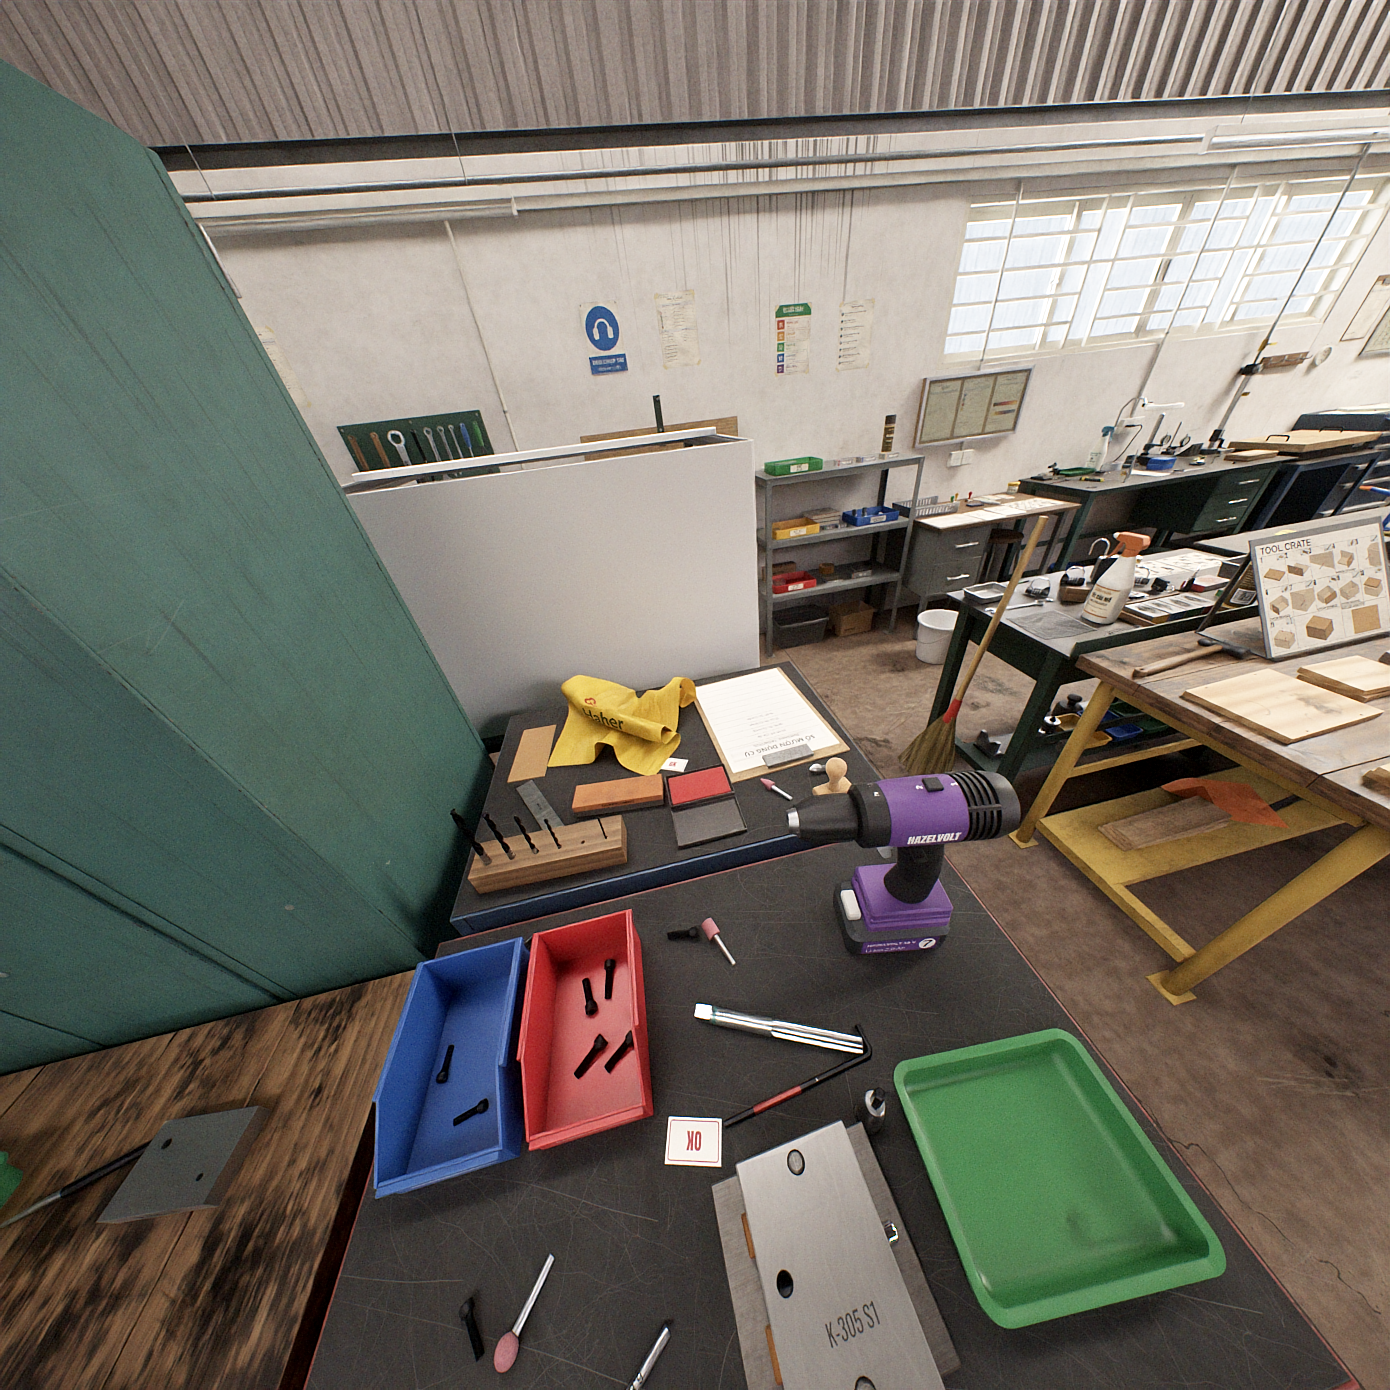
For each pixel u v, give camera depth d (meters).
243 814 0.408
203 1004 0.564
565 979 0.493
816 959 0.487
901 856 0.425
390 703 0.638
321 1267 0.375
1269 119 2.234
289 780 0.445
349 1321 0.318
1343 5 2.161
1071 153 2.148
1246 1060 1.105
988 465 2.979
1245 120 2.216
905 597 3.461
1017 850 1.647
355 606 0.604
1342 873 0.858
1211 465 2.840
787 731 0.810
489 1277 0.328
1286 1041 1.127
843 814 0.371
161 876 0.433
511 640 0.973
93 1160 0.445
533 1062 0.393
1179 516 3.055
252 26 1.582
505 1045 0.386
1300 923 1.348
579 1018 0.459
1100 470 2.939
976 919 0.505
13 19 1.481
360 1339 0.311
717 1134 0.378
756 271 2.152
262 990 0.567
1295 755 0.874
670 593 0.991
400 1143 0.376
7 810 0.362
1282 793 1.548
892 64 1.964
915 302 2.362
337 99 1.702
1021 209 2.293
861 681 2.686
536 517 0.842
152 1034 0.577
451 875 0.707
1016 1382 0.273
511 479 0.798
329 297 1.904
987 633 1.527
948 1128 0.365
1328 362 3.072
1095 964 1.313
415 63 1.693
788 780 0.716
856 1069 0.405
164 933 0.477
